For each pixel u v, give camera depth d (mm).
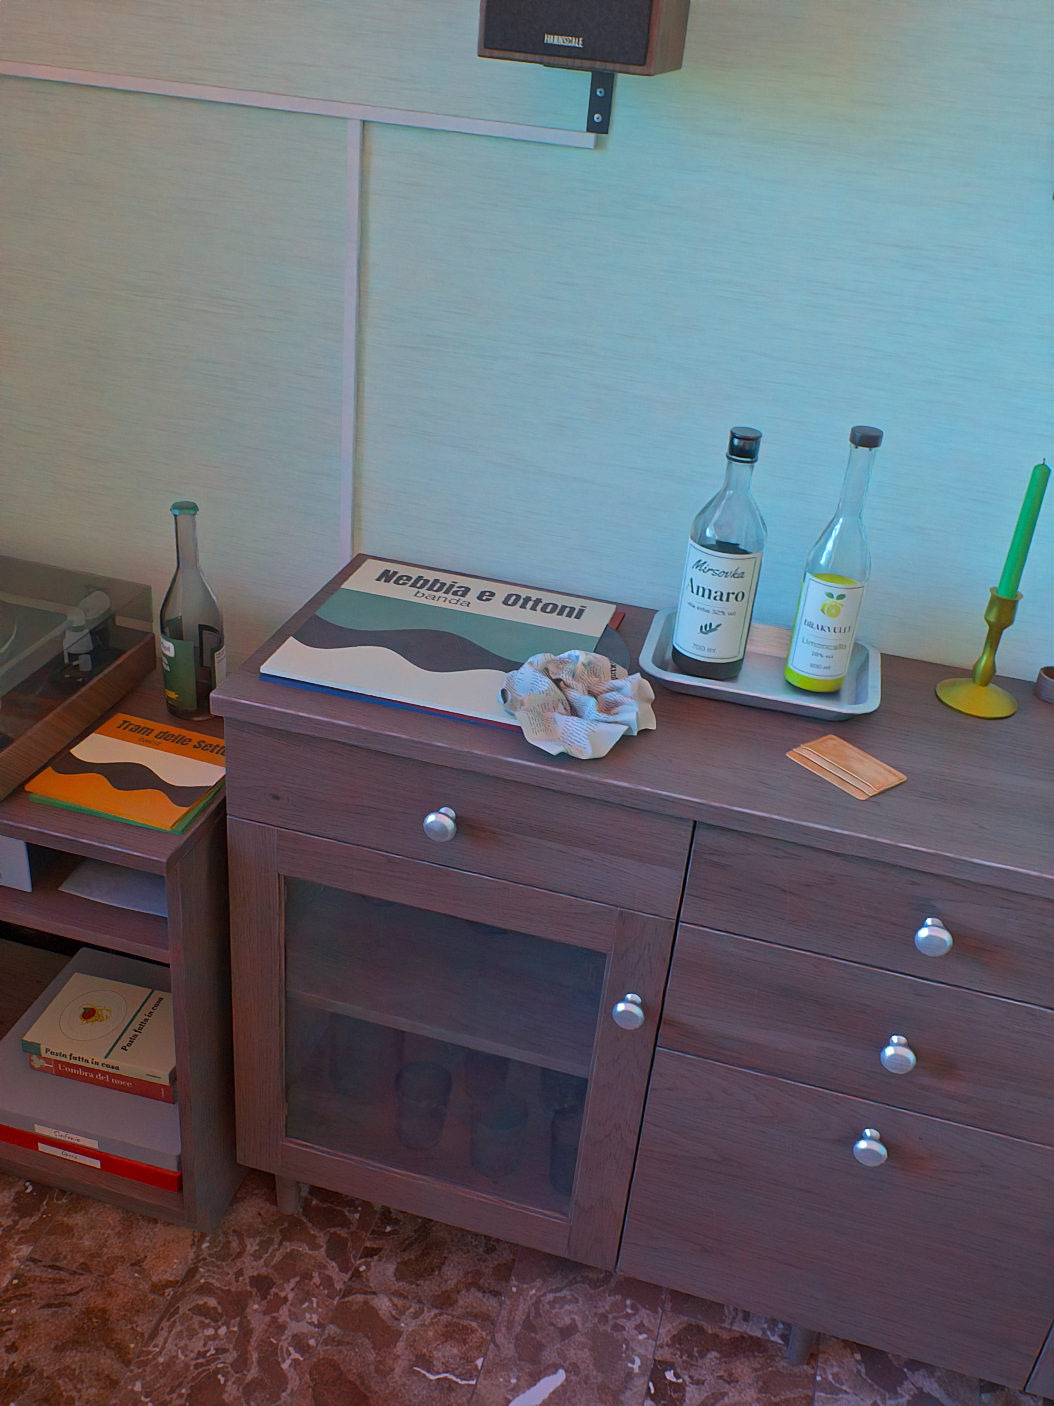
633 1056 1444
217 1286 1695
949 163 1340
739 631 1446
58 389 1730
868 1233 1471
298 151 1507
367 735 1327
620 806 1301
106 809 1444
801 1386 1644
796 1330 1642
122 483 1770
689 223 1432
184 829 1439
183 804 1462
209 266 1598
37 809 1450
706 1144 1474
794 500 1540
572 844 1337
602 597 1661
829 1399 1632
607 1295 1733
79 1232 1747
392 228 1519
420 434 1625
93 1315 1645
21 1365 1580
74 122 1561
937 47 1297
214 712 1365
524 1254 1776
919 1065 1348
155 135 1542
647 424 1545
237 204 1554
